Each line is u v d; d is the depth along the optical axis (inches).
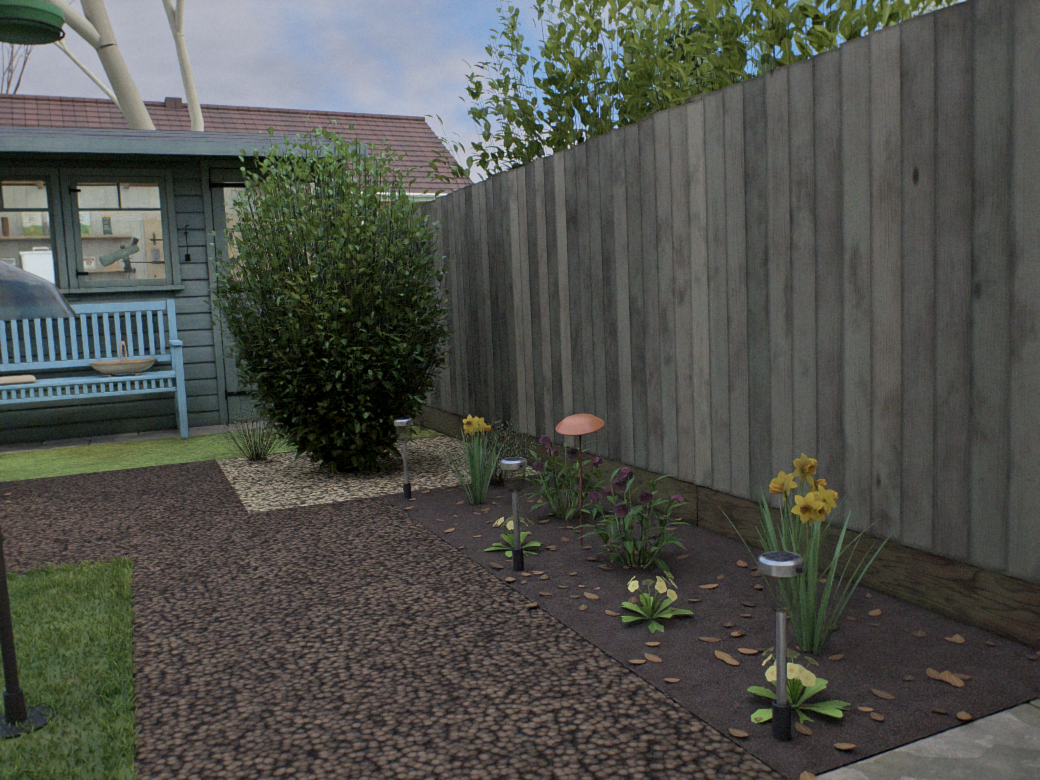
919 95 81.94
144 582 106.18
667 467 126.71
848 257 91.66
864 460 92.33
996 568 78.76
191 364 250.11
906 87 82.96
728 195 108.80
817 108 93.70
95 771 61.08
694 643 79.87
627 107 244.96
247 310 160.77
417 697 72.01
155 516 141.18
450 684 74.23
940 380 82.32
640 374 131.60
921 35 81.15
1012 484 76.25
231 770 61.49
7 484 173.02
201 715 70.19
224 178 249.36
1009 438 76.11
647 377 129.43
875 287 88.59
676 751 61.65
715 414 115.11
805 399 99.58
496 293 179.97
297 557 114.44
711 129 110.88
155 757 63.68
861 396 91.92
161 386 226.05
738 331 109.56
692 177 115.36
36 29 67.51
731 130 107.35
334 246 151.12
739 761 59.92
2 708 72.27
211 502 150.03
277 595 99.40
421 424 233.83
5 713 68.75
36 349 233.23
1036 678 69.44
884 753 59.92
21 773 61.14
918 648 76.36
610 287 137.50
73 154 233.10
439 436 215.86
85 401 239.19
